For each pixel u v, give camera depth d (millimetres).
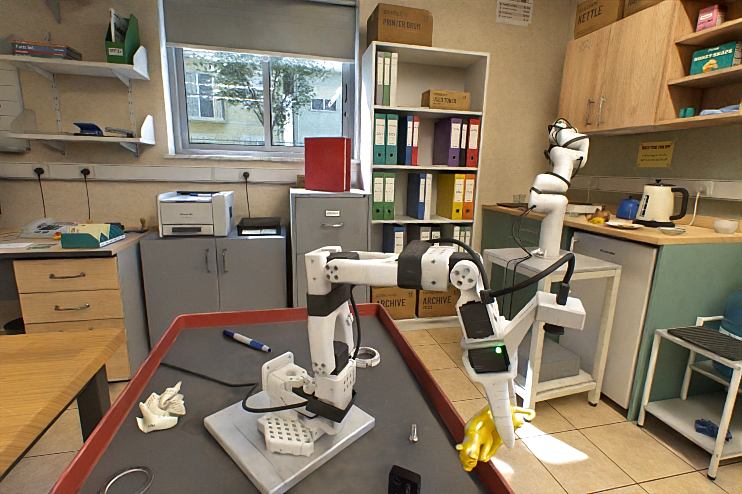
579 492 1340
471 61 2482
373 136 2330
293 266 2066
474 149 2480
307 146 2189
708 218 1867
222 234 2089
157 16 2190
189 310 2102
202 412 531
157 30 2205
